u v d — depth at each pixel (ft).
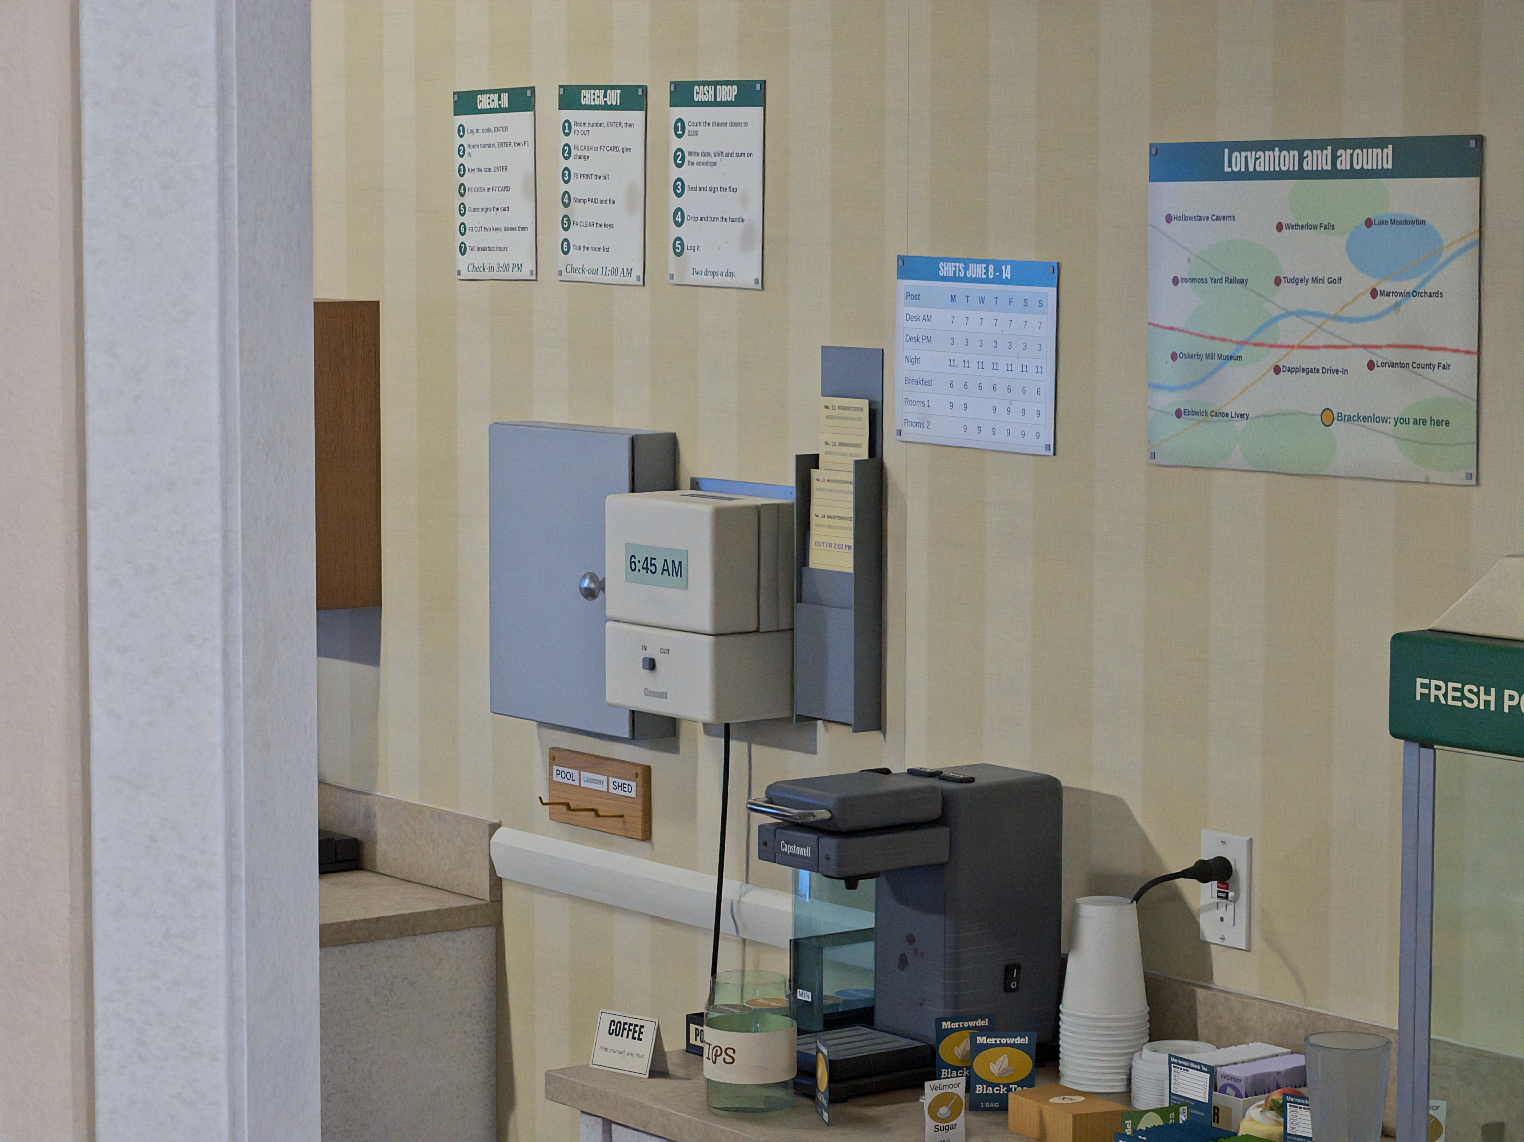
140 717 6.403
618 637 14.612
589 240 15.338
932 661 13.816
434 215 16.240
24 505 6.449
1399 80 11.882
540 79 15.563
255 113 6.456
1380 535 12.052
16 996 6.531
